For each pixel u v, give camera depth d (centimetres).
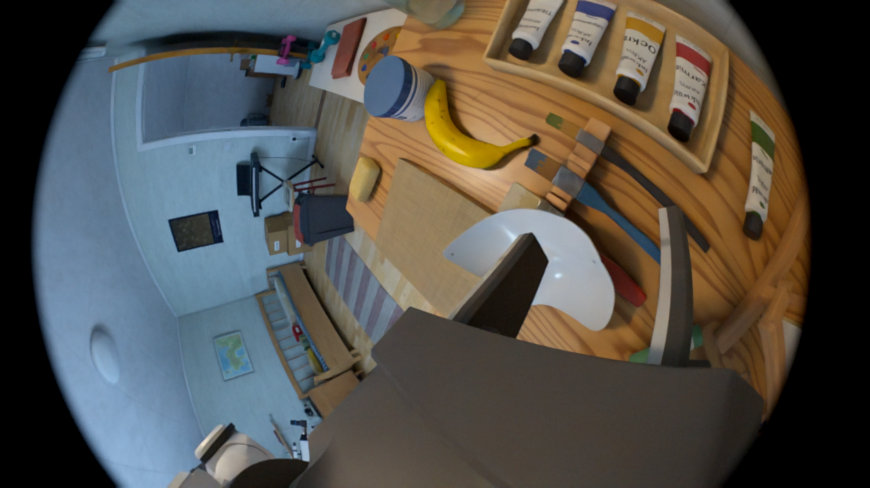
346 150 186.6
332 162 209.0
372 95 28.8
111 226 63.2
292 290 285.4
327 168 219.0
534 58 18.3
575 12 11.9
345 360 239.5
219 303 255.2
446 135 26.4
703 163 7.8
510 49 17.6
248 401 180.9
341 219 186.1
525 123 22.1
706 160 7.4
